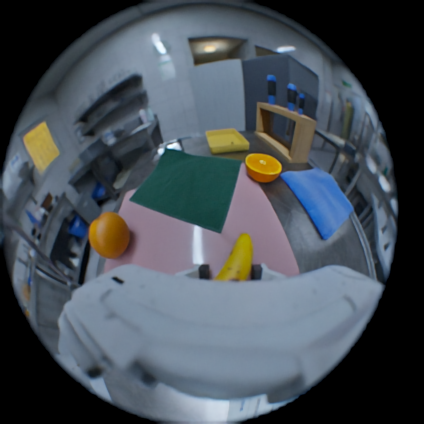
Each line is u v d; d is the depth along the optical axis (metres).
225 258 0.132
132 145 1.149
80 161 1.145
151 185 0.249
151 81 0.967
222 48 1.424
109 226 0.122
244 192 0.188
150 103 1.238
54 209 0.597
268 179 0.170
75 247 0.876
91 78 0.481
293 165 0.213
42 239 0.361
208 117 0.987
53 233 0.555
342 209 0.105
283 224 0.139
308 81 0.204
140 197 0.231
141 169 0.321
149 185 0.251
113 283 0.055
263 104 0.230
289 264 0.105
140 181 0.277
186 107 1.391
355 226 0.074
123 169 1.904
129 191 0.260
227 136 0.349
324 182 0.145
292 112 0.151
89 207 1.401
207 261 0.134
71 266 0.835
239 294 0.052
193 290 0.060
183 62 0.812
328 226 0.100
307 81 0.207
